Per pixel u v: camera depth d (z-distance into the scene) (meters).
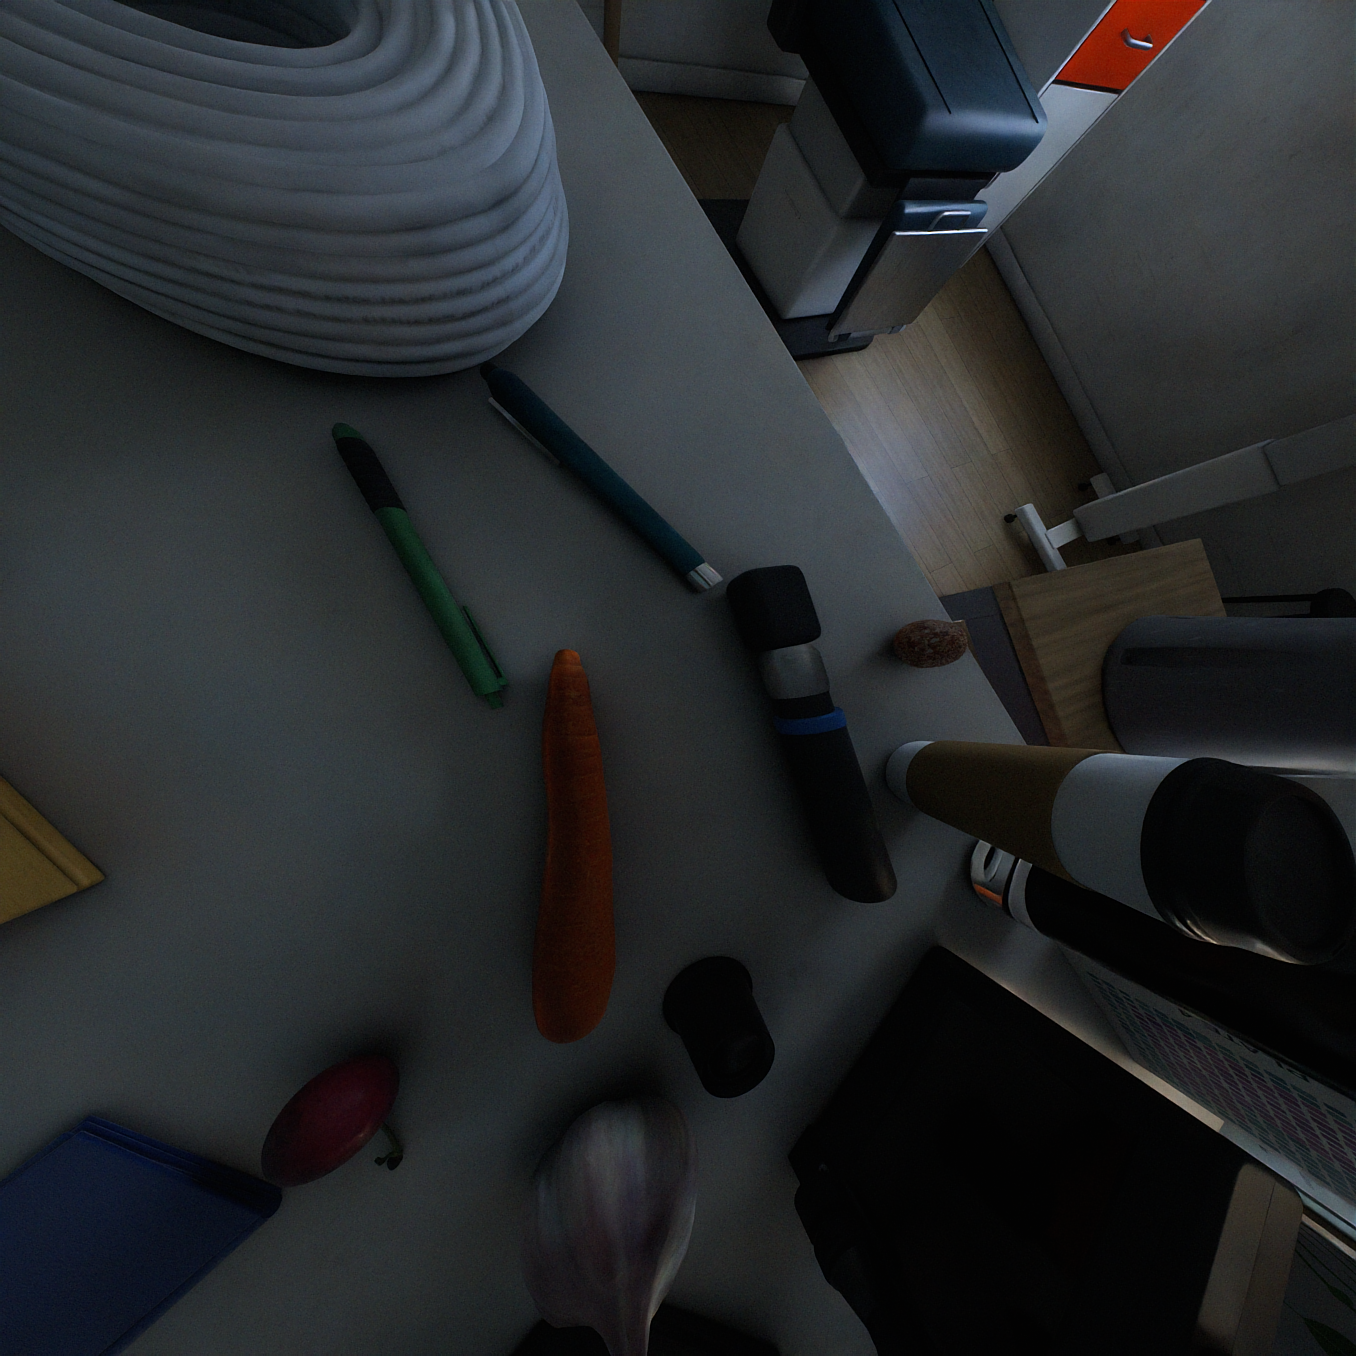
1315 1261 0.143
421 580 0.125
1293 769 0.318
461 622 0.129
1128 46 0.880
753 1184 0.152
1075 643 0.370
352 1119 0.098
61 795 0.103
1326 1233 0.845
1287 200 1.123
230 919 0.112
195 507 0.116
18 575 0.104
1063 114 1.008
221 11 0.105
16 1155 0.096
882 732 0.189
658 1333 0.130
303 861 0.118
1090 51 0.883
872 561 0.195
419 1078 0.122
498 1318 0.124
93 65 0.073
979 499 1.485
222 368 0.121
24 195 0.084
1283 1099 0.157
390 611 0.130
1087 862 0.106
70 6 0.074
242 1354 0.106
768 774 0.168
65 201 0.083
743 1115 0.153
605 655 0.150
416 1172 0.120
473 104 0.096
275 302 0.103
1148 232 1.321
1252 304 1.255
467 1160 0.125
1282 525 1.467
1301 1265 0.143
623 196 0.168
